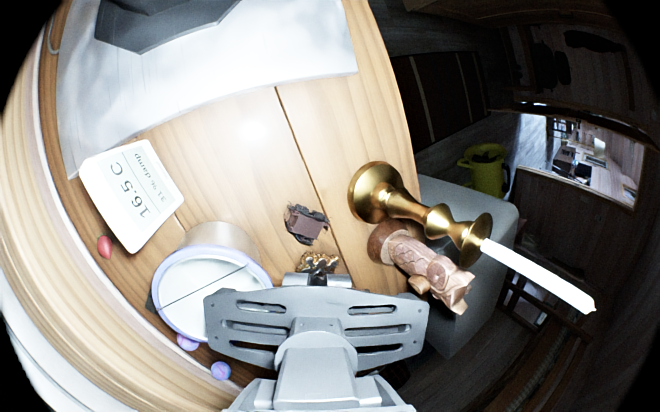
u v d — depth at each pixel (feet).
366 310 0.438
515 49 4.331
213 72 0.472
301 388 0.178
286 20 0.486
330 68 0.608
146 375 0.408
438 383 5.213
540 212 6.811
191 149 0.573
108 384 0.275
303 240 0.769
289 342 0.267
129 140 0.456
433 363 5.962
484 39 4.212
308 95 0.668
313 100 0.682
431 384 5.290
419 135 4.352
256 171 0.692
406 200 0.709
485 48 4.347
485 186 4.635
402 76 3.681
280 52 0.528
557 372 1.682
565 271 3.331
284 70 0.557
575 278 2.848
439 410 4.323
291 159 0.728
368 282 1.110
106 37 0.204
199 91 0.477
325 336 0.272
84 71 0.218
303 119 0.694
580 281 2.674
